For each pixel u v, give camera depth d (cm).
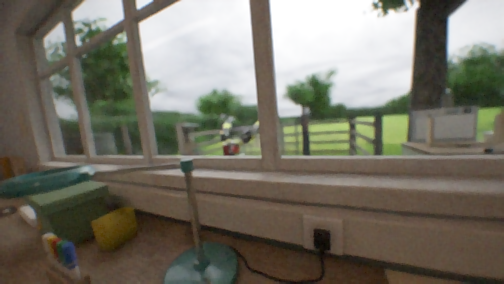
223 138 173.2
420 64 281.3
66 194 54.2
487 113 1701.4
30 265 44.9
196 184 54.0
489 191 27.2
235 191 48.2
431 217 31.7
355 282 34.0
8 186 27.4
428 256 30.1
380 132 247.5
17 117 127.4
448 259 28.9
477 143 139.1
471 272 27.7
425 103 280.9
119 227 51.9
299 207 41.3
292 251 44.3
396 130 962.9
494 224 27.7
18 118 126.6
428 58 271.2
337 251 35.9
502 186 28.2
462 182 31.8
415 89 292.4
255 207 44.0
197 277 36.0
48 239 35.8
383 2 292.0
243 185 46.8
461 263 28.1
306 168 48.5
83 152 180.3
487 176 33.0
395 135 782.4
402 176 38.1
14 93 124.8
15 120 132.9
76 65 95.2
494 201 26.7
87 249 51.0
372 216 34.7
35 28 108.7
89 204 57.9
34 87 117.5
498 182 29.9
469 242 27.3
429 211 30.7
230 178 48.7
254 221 44.7
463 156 35.6
